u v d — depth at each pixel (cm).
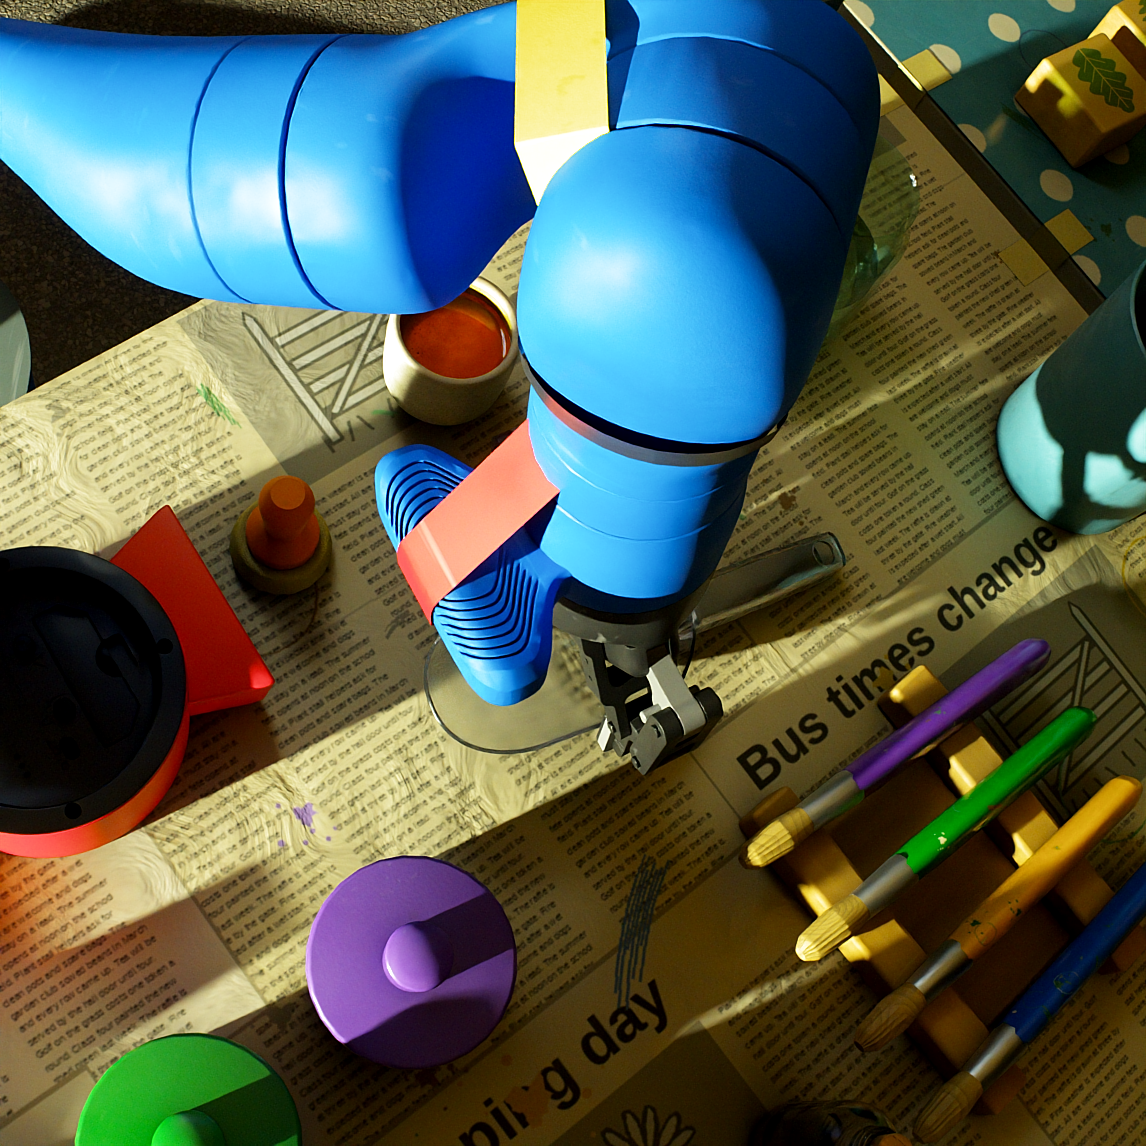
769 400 31.2
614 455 37.3
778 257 28.4
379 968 52.4
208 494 63.2
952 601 70.1
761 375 30.1
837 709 66.6
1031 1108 61.8
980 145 81.8
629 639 48.8
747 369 29.7
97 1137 48.1
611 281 28.7
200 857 57.6
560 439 39.0
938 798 65.5
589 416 35.3
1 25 37.3
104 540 61.4
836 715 66.5
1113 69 81.6
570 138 29.8
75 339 140.7
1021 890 61.4
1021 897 61.2
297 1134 49.7
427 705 62.1
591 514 41.2
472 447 67.1
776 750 65.1
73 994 54.5
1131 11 84.0
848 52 31.0
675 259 28.0
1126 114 80.4
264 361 66.2
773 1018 60.7
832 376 73.3
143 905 56.4
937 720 63.3
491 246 36.0
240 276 35.0
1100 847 67.2
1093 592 72.3
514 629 44.0
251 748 59.7
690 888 61.9
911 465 72.5
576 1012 58.9
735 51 29.7
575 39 31.0
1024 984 63.2
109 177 34.6
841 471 71.3
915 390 74.2
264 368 66.1
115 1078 49.0
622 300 28.8
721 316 28.6
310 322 67.5
